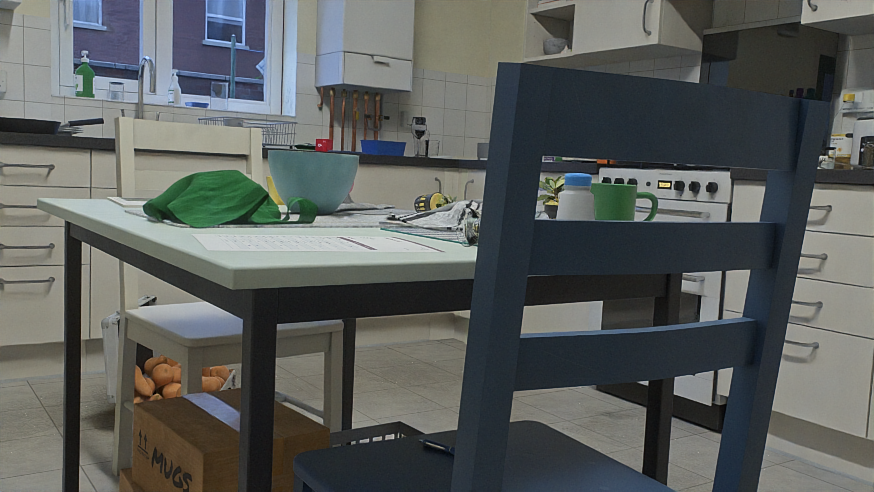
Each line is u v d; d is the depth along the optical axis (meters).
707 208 2.744
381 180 3.730
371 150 4.025
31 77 3.402
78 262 1.773
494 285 0.705
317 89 4.122
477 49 4.659
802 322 2.484
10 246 2.876
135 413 1.432
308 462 1.096
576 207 1.133
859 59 2.931
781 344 0.922
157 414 1.382
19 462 2.255
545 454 1.172
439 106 4.547
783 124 0.853
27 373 3.048
